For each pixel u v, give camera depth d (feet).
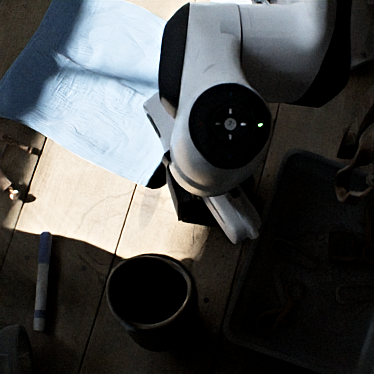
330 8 1.865
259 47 1.969
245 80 1.872
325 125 3.173
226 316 2.806
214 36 1.945
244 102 1.826
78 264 2.974
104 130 3.119
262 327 2.891
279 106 3.212
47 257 2.929
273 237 3.004
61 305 2.921
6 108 3.108
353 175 3.007
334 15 1.888
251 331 2.886
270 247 2.978
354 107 3.201
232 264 2.982
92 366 2.849
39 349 2.865
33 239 3.003
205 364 2.858
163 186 3.080
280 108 3.194
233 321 2.880
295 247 2.981
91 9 3.318
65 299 2.929
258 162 1.899
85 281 2.953
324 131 3.164
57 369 2.842
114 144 3.100
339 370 2.823
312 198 3.057
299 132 3.161
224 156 1.840
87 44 3.261
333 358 2.855
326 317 2.905
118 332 2.892
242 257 2.991
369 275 2.959
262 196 3.071
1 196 3.057
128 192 3.070
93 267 2.971
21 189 3.067
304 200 3.054
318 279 2.953
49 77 3.194
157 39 3.276
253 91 1.839
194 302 2.403
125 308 2.922
